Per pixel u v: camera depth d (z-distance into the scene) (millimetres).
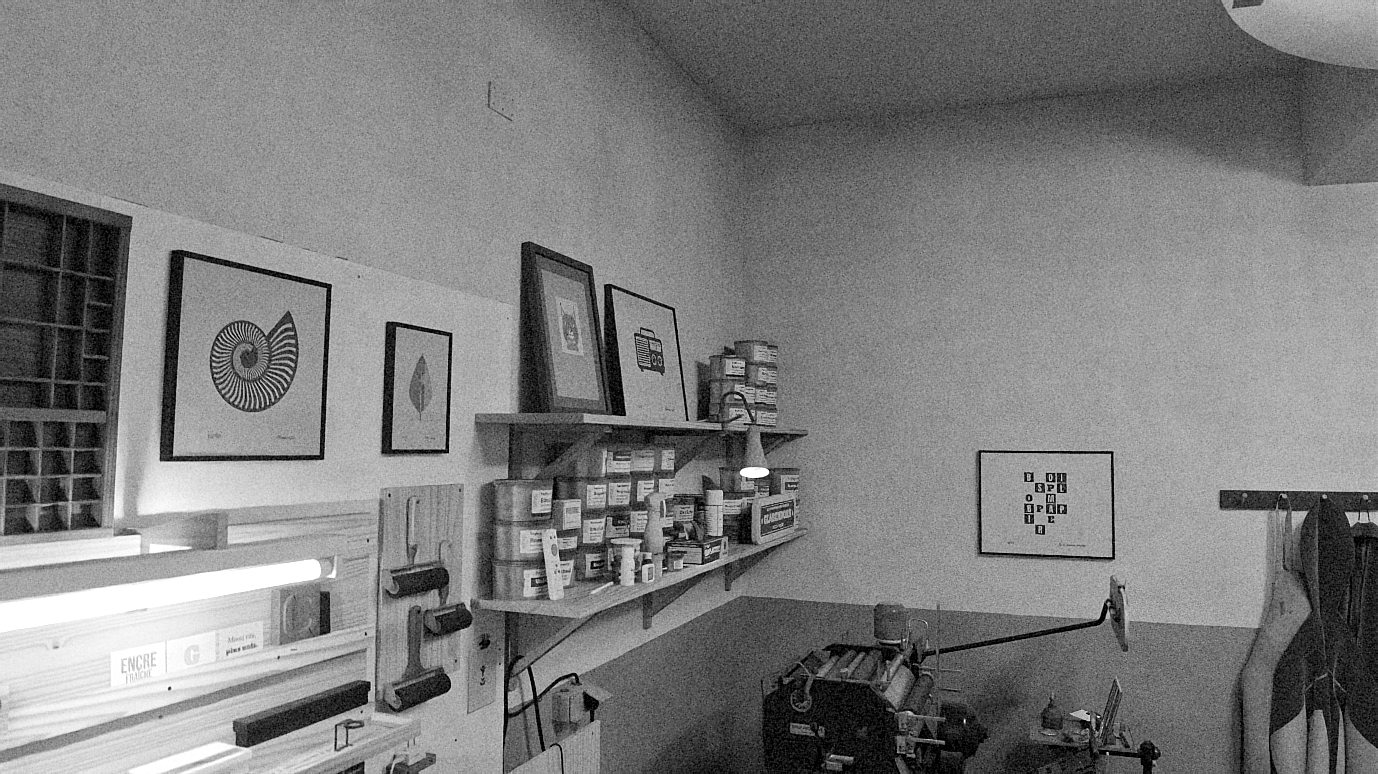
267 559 1219
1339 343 3100
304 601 1471
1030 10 2795
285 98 1528
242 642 1370
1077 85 3392
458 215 2001
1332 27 1857
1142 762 2894
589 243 2595
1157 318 3331
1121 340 3372
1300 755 2931
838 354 3770
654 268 3037
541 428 2144
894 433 3660
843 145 3831
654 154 3054
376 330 1714
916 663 3155
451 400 1934
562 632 2083
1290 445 3134
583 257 2559
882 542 3643
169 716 1245
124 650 1183
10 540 1030
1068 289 3456
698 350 3420
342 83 1659
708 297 3535
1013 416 3496
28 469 1077
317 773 1331
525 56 2277
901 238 3710
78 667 1121
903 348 3673
